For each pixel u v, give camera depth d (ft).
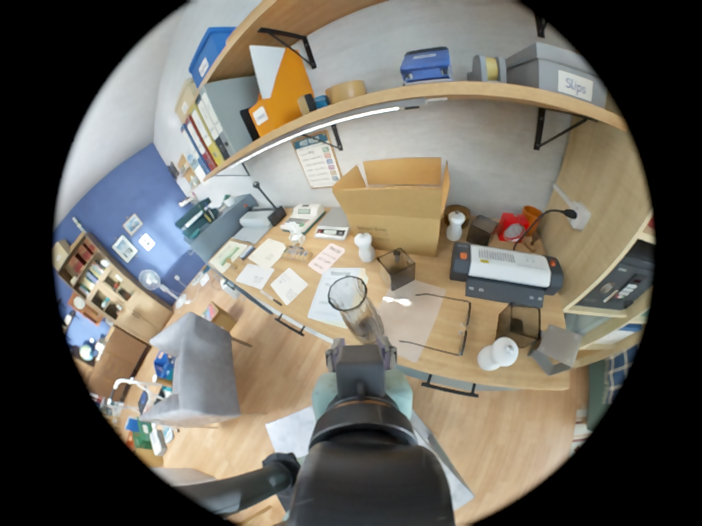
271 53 0.912
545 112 0.706
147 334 4.585
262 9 0.393
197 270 8.345
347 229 2.255
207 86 0.998
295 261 2.207
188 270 7.785
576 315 1.105
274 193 3.524
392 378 0.253
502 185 1.523
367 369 0.208
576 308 0.822
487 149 1.347
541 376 0.585
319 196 3.044
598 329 0.736
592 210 0.561
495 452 1.146
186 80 1.022
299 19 0.659
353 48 1.057
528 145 1.047
